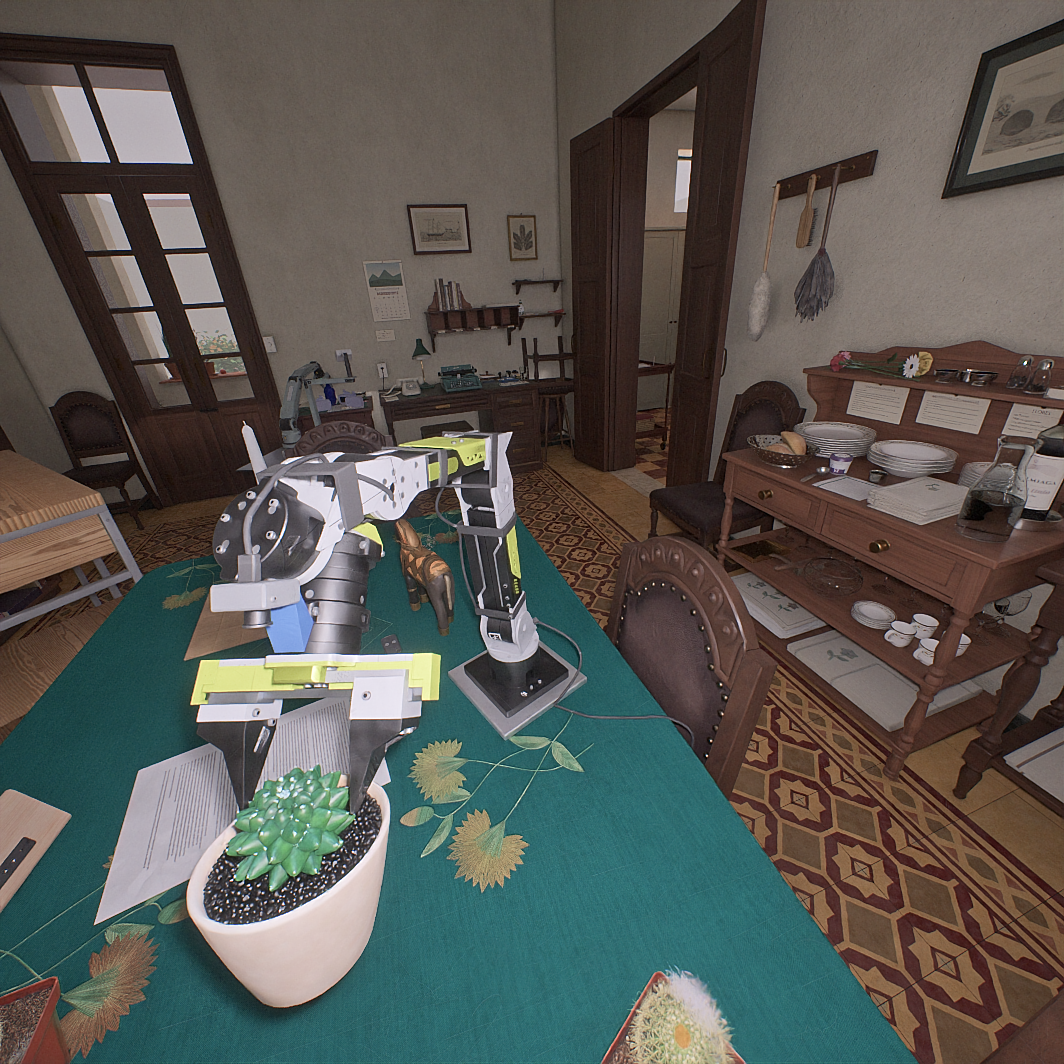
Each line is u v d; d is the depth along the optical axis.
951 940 1.035
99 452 3.436
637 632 0.907
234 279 3.346
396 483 0.391
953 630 1.134
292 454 1.824
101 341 3.259
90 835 0.631
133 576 1.348
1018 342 1.279
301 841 0.283
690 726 0.772
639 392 5.693
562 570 2.544
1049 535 1.085
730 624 0.685
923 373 1.462
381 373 3.904
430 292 3.805
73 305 3.120
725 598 0.692
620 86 2.756
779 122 1.831
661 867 0.554
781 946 0.481
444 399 3.568
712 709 0.729
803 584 1.645
